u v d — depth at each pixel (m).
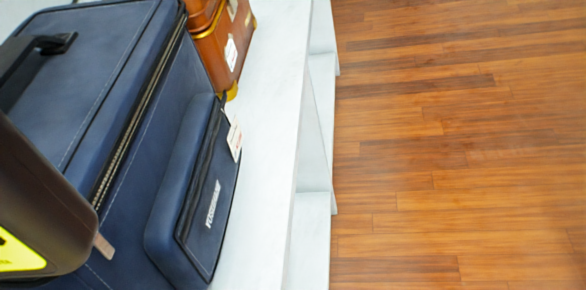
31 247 0.117
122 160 0.401
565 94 1.404
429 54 1.653
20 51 0.429
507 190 1.210
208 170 0.520
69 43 0.497
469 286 1.055
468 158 1.305
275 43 0.878
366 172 1.336
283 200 0.617
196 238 0.477
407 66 1.630
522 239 1.110
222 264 0.566
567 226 1.112
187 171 0.476
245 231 0.593
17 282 0.327
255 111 0.752
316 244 1.076
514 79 1.488
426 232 1.169
